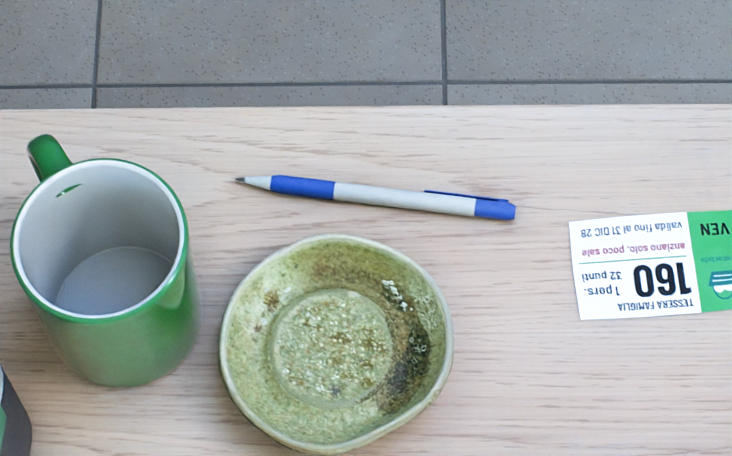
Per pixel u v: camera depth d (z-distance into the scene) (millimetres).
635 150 990
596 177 984
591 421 933
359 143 993
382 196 972
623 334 950
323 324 938
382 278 948
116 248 964
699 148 990
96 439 932
